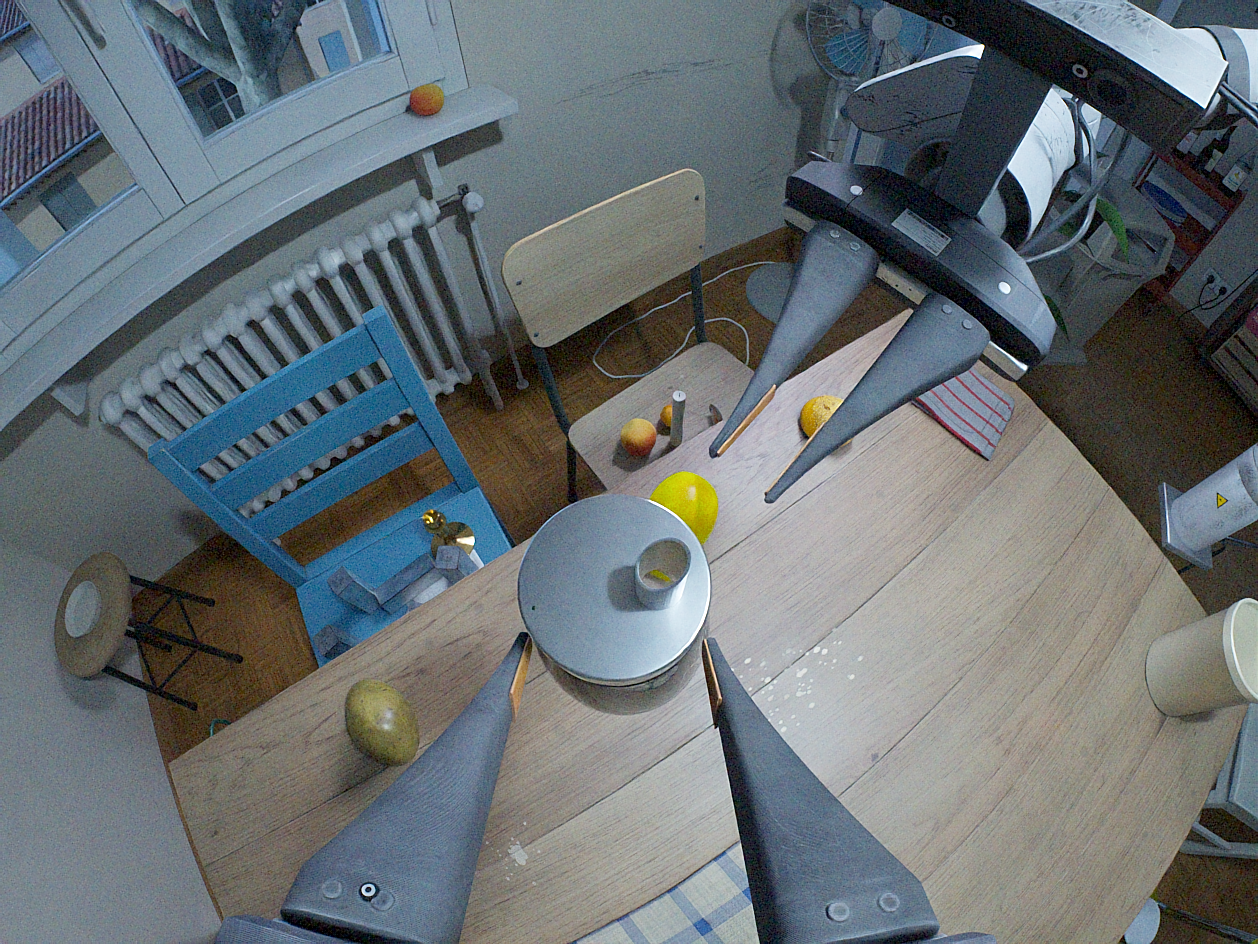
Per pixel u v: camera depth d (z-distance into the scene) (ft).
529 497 4.819
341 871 0.261
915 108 0.642
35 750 2.136
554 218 4.319
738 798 0.393
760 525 1.983
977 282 0.620
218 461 3.719
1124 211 3.583
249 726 1.634
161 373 2.733
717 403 3.441
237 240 2.383
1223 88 0.485
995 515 1.966
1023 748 1.533
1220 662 1.202
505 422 5.203
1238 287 4.834
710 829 1.502
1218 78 0.246
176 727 3.758
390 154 2.607
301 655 4.146
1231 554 4.196
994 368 0.703
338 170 2.508
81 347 2.067
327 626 2.425
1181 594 1.732
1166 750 1.431
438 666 1.764
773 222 6.062
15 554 2.727
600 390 5.348
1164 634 1.611
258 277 3.066
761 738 0.432
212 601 4.315
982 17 0.375
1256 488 1.355
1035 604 1.781
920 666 1.710
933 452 2.111
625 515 0.585
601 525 0.580
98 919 1.833
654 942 1.287
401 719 1.509
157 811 2.972
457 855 0.305
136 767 3.039
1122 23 0.279
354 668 1.755
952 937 0.212
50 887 1.666
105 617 2.783
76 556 3.330
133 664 3.707
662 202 2.686
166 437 3.020
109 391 2.642
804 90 4.512
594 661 0.519
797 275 0.704
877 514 1.988
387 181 3.170
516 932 1.345
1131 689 1.574
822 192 0.696
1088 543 1.884
